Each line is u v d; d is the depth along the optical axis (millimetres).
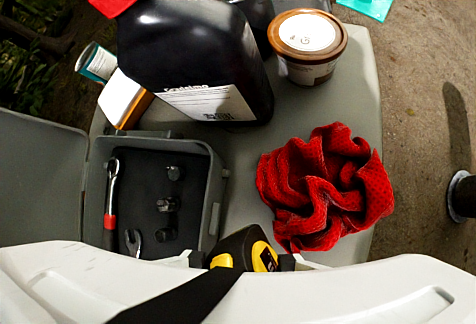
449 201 658
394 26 867
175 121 296
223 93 161
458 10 606
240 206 248
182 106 201
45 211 197
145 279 57
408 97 820
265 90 187
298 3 436
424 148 767
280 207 228
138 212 259
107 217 255
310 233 191
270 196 211
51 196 209
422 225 717
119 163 266
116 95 324
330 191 182
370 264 70
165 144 232
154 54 110
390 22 878
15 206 146
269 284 63
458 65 680
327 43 169
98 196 279
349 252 202
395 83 851
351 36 233
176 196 243
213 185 204
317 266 93
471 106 643
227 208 253
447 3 658
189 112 219
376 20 911
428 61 778
